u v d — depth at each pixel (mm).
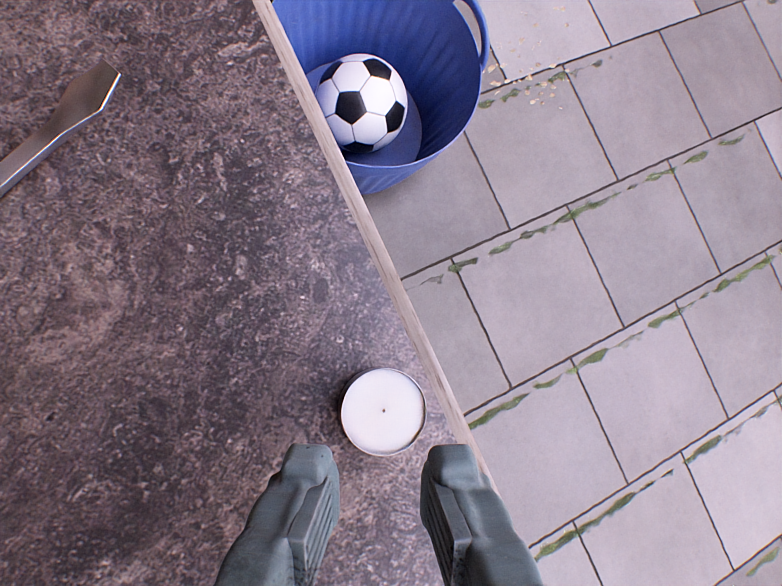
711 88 1224
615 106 1162
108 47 231
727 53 1248
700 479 1097
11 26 223
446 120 941
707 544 1083
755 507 1116
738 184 1207
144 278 223
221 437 222
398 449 221
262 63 244
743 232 1194
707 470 1102
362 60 869
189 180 231
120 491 211
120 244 222
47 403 210
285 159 241
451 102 928
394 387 224
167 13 238
